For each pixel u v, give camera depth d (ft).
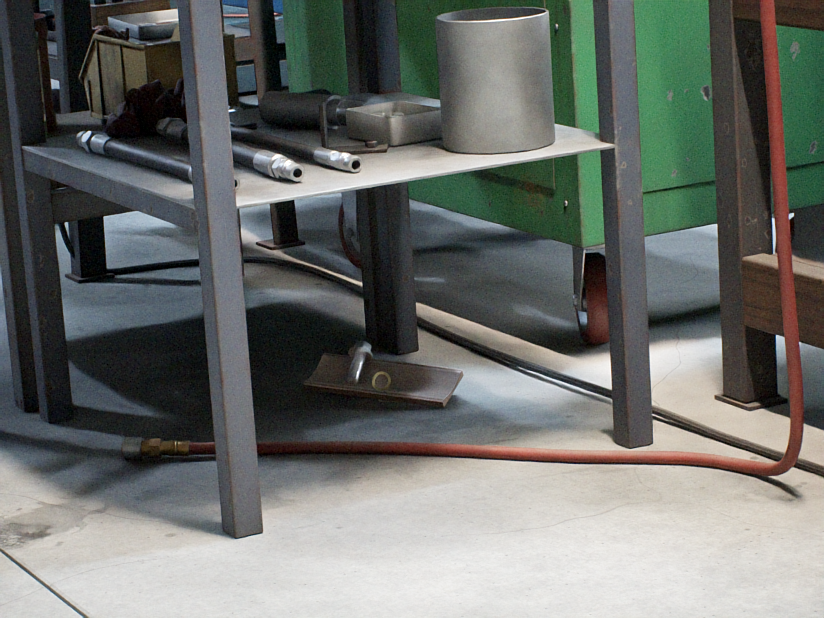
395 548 8.413
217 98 8.295
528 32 8.993
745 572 7.949
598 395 10.137
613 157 9.118
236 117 10.352
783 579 7.861
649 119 10.427
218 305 8.428
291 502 8.994
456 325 11.476
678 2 10.397
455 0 10.989
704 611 7.630
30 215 10.053
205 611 7.924
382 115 9.601
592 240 10.399
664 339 10.967
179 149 9.636
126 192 9.015
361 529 8.637
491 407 10.065
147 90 10.137
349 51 10.990
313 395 10.428
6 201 10.249
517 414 9.939
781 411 9.731
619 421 9.390
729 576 7.923
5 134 10.197
